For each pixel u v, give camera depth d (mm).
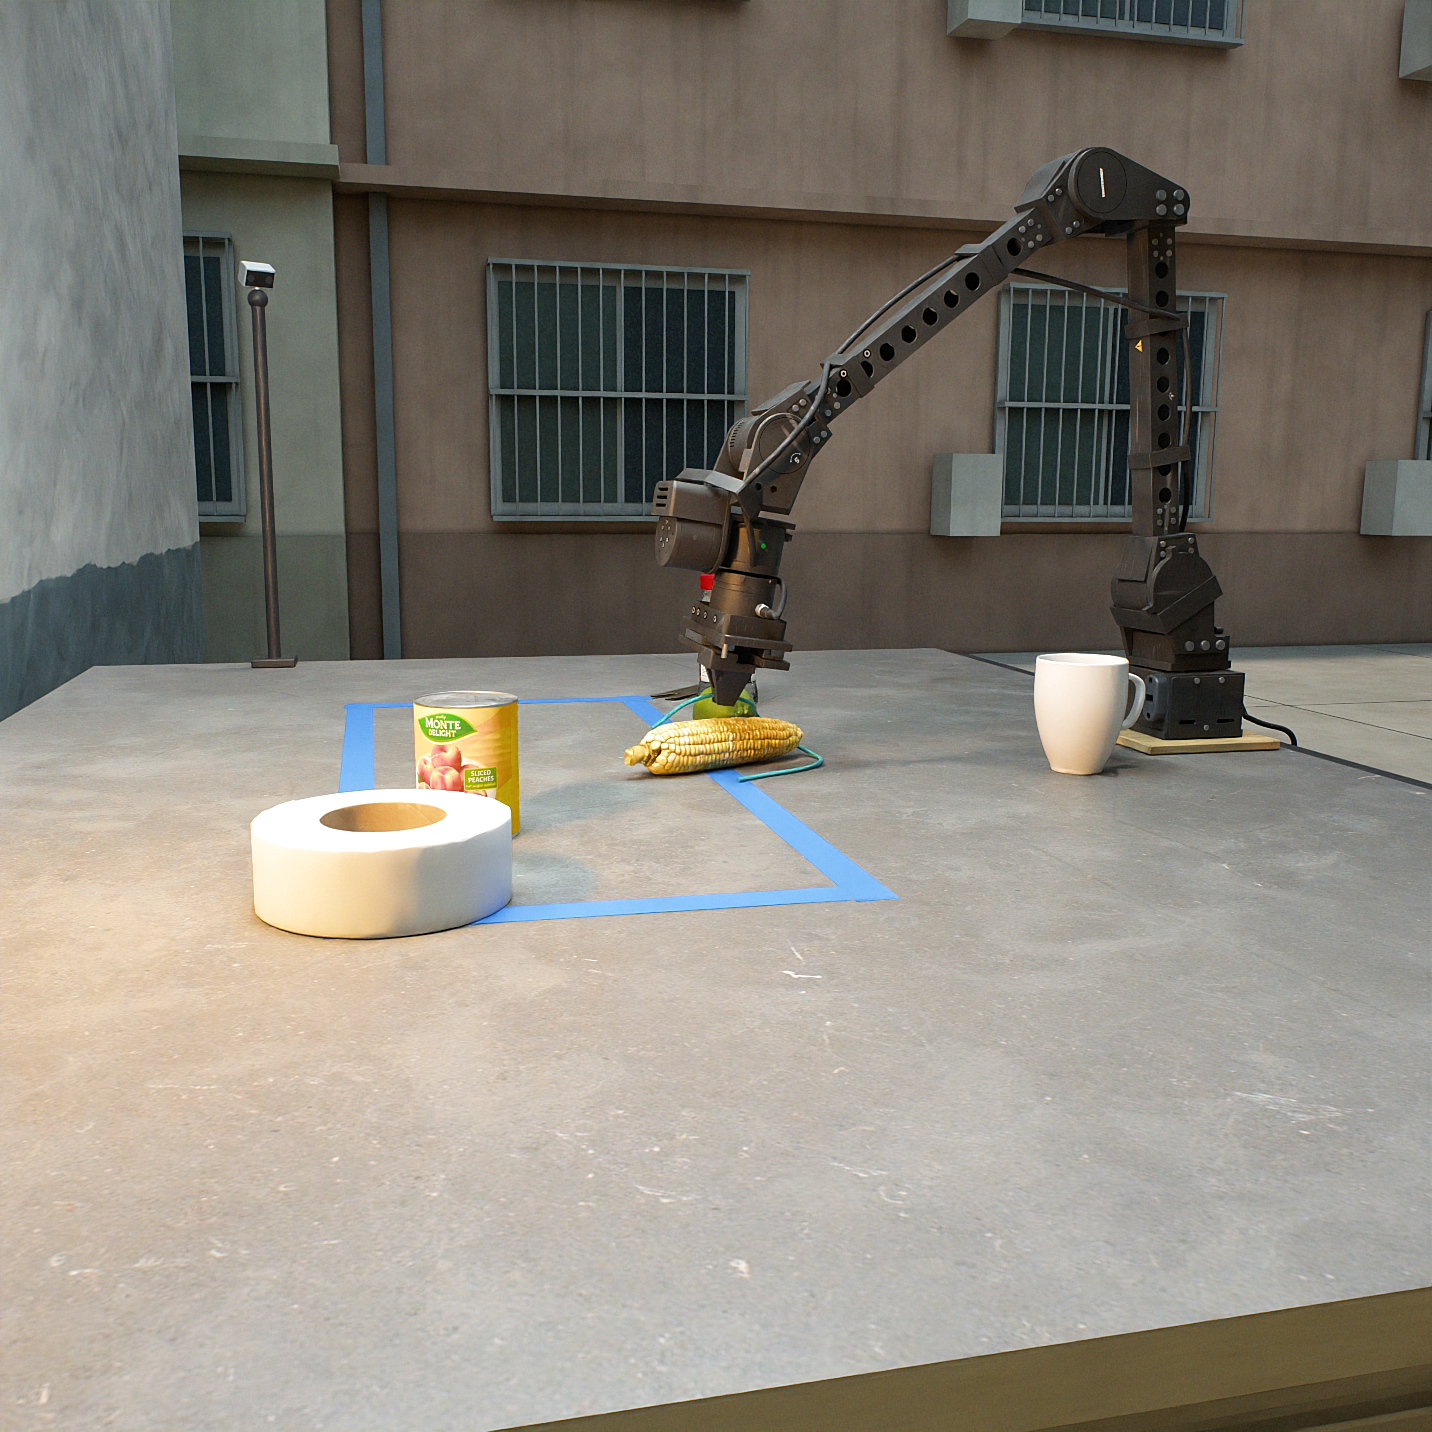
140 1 2974
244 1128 541
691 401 8441
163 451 3082
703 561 1185
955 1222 474
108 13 2591
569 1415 374
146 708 1574
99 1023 646
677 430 8449
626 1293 431
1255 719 1436
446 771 967
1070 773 1239
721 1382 388
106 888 864
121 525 2547
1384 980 715
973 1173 509
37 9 2023
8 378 1792
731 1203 486
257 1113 554
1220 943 773
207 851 954
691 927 795
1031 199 1249
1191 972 725
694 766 1221
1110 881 895
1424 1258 454
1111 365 9085
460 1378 389
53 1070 593
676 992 691
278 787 1161
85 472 2247
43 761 1264
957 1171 510
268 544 1931
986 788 1177
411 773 1222
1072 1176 507
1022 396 8967
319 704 1612
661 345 8341
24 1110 555
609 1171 508
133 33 2868
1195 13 8828
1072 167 1232
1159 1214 481
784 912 824
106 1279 437
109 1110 555
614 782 1190
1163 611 1334
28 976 707
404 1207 482
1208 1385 423
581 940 770
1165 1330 416
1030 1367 406
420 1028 642
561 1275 441
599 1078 589
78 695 1669
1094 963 738
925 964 735
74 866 914
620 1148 526
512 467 8242
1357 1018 663
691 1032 640
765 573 1202
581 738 1402
